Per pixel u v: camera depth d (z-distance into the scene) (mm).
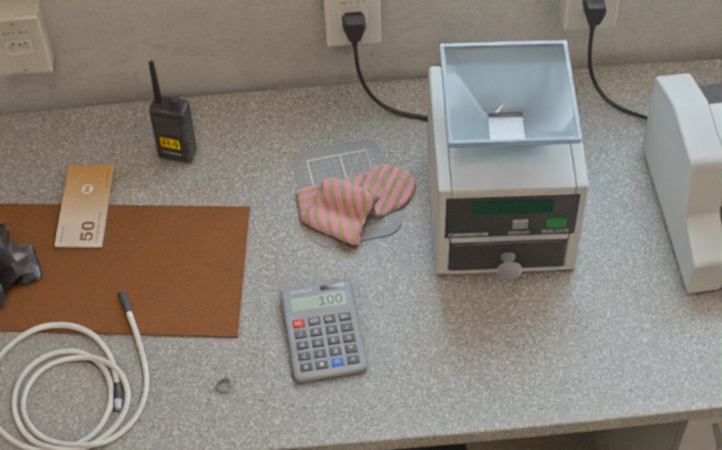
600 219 2146
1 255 2075
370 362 2021
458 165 1958
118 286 2100
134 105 2300
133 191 2203
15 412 1983
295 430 1964
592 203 2163
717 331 2029
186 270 2113
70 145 2258
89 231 2150
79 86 2295
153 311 2074
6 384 2017
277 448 1950
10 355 2044
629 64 2319
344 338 2024
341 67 2310
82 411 1989
